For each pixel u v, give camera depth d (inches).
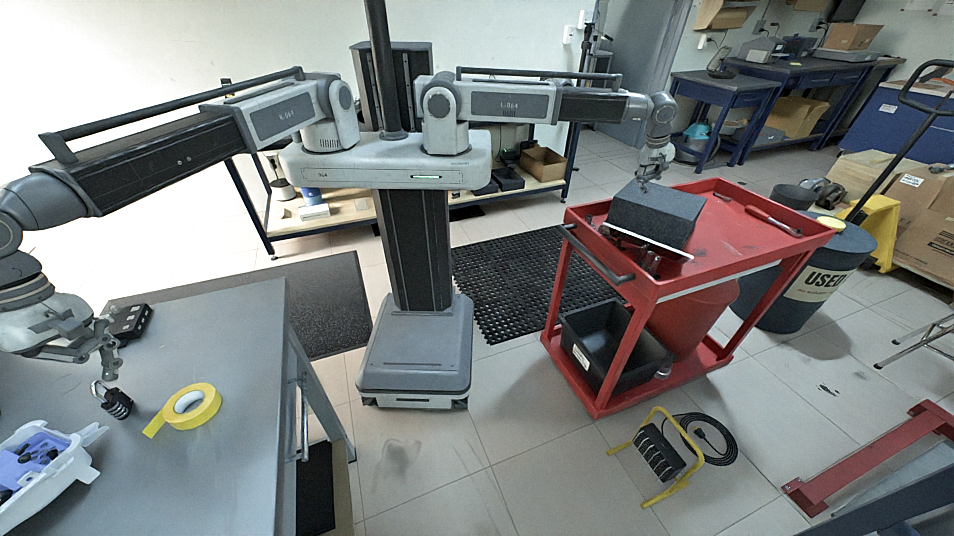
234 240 100.55
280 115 29.78
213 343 27.31
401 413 60.23
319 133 35.78
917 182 95.05
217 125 25.03
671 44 133.85
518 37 110.26
